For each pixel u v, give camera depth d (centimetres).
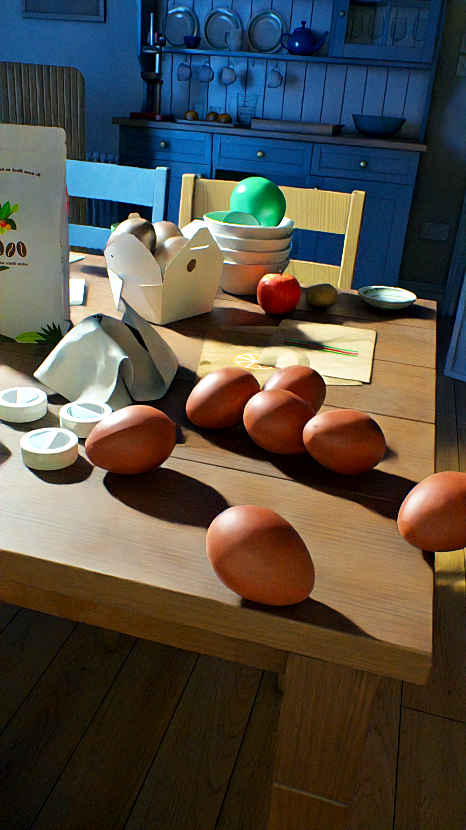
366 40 346.3
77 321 98.3
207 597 46.8
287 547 44.2
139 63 363.6
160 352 78.6
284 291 105.0
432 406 79.3
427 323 109.5
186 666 141.1
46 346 88.3
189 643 58.0
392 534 55.2
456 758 125.5
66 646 143.7
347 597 47.8
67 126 301.4
